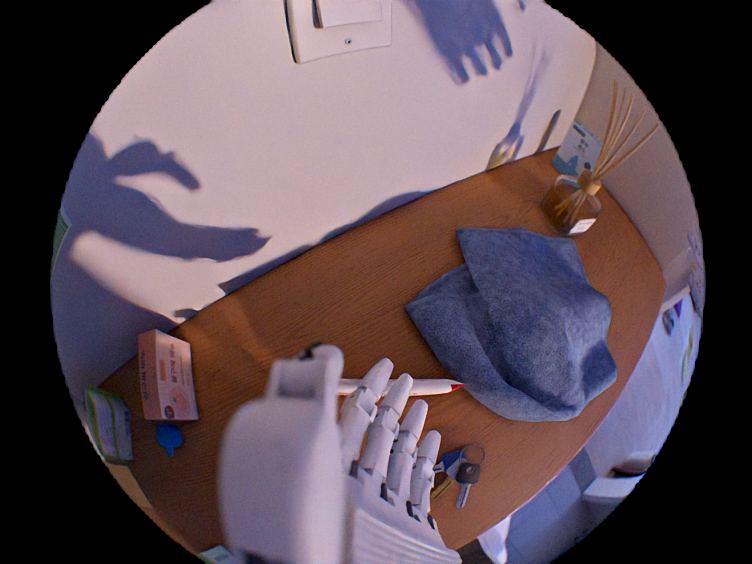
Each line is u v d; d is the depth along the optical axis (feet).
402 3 0.330
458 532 0.538
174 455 0.620
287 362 0.197
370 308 0.872
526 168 1.184
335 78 0.473
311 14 0.283
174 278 0.675
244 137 0.484
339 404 0.743
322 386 0.175
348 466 0.283
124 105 0.201
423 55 0.500
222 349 0.811
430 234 0.993
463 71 0.591
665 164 0.566
